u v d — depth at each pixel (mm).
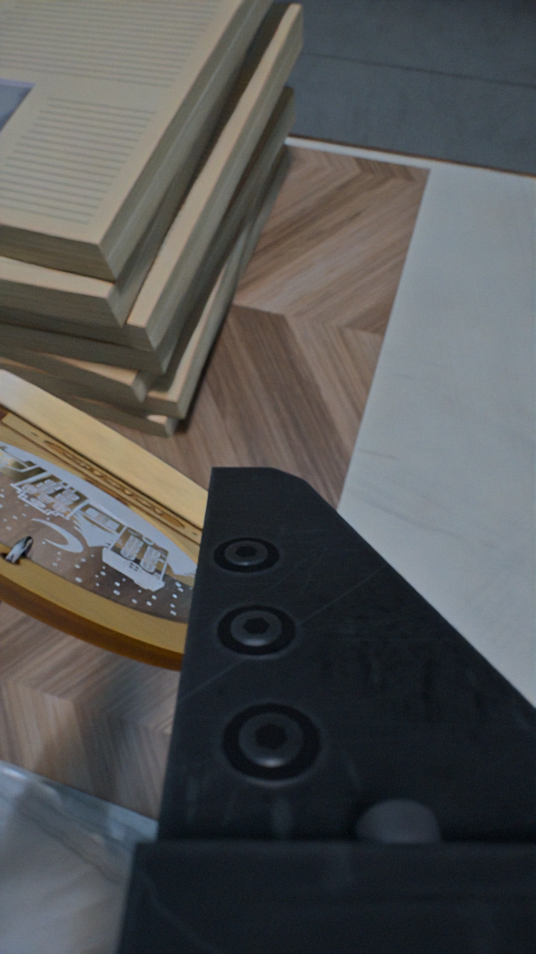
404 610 72
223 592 75
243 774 52
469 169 437
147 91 271
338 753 54
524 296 397
